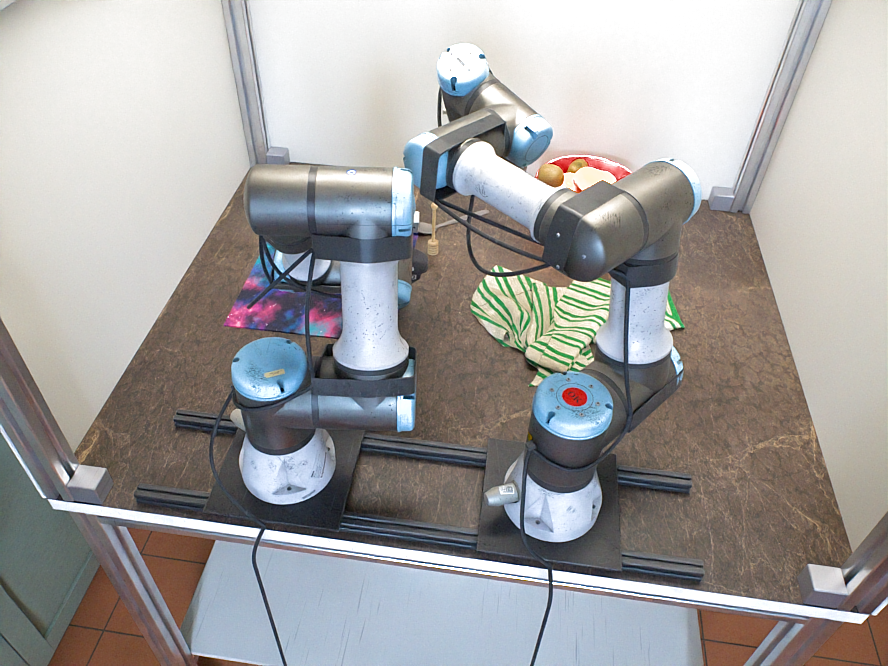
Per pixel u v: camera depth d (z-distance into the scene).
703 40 1.313
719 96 1.379
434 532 0.931
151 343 1.199
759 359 1.194
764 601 0.896
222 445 1.050
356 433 1.037
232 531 0.969
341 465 0.996
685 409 1.114
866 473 0.929
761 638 1.710
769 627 1.729
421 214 1.479
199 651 1.437
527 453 0.842
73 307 0.995
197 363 1.167
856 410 0.973
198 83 1.298
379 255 0.763
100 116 1.007
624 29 1.320
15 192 0.853
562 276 1.342
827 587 0.868
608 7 1.298
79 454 1.035
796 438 1.076
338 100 1.500
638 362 0.841
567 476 0.850
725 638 1.708
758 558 0.934
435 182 0.799
